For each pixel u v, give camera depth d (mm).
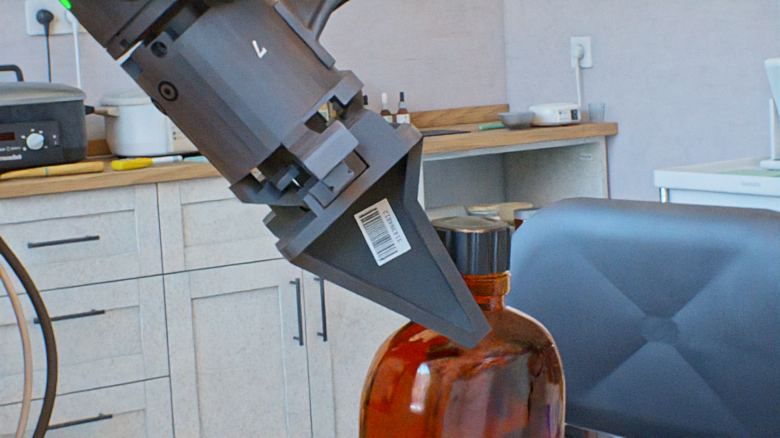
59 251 3497
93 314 3499
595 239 1315
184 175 3607
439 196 4525
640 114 4165
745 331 1195
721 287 1216
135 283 3585
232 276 3707
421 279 577
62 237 3498
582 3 4316
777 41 3742
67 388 3519
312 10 596
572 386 1351
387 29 4420
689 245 1237
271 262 3757
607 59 4253
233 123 573
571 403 1357
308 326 3818
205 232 3672
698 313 1240
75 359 3531
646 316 1287
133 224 3581
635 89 4172
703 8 3934
